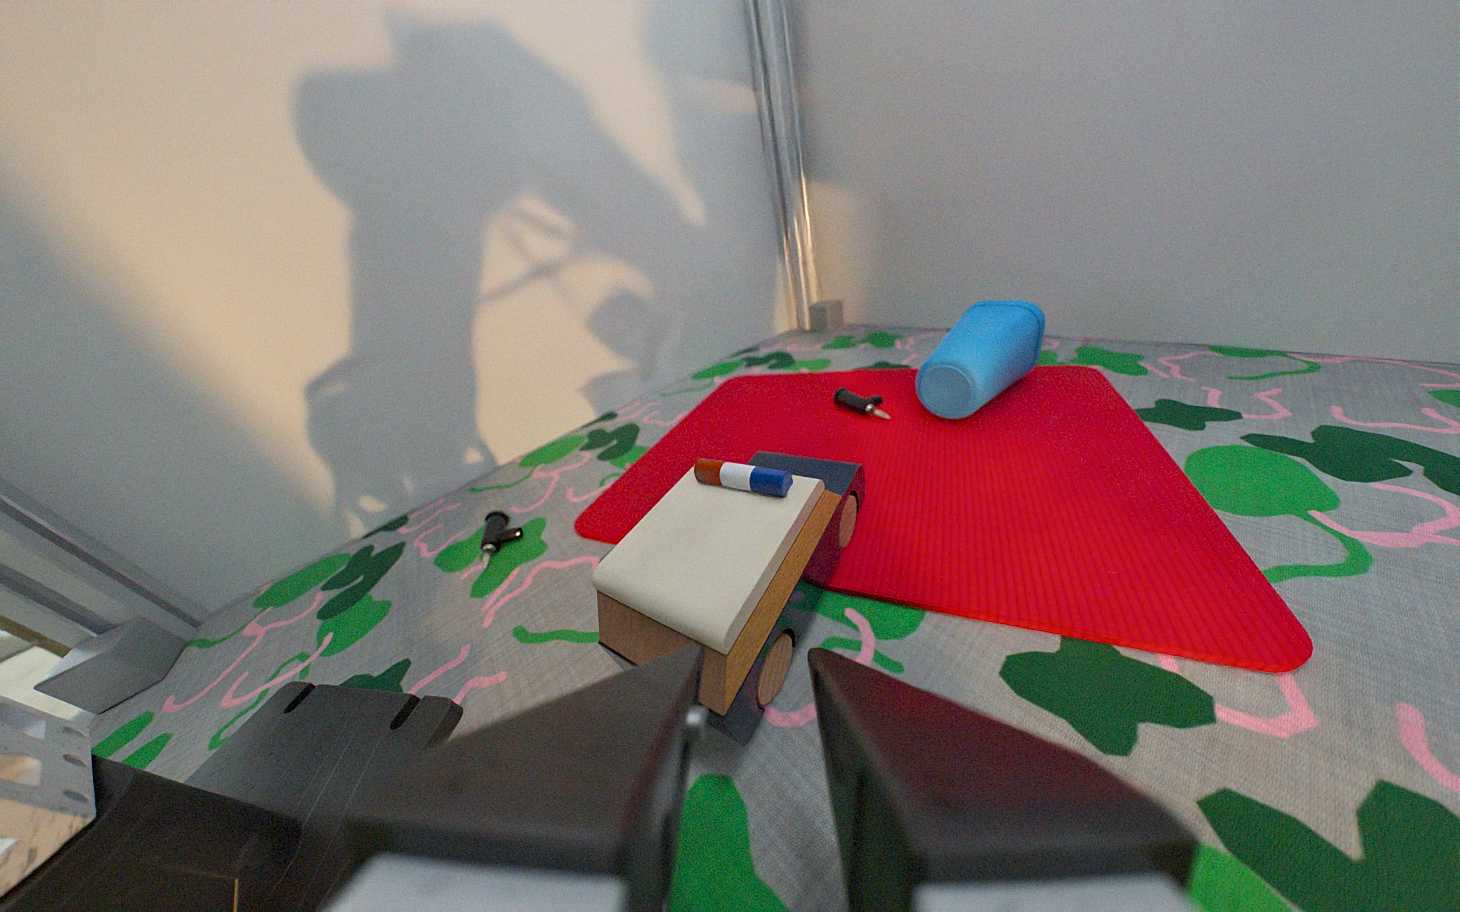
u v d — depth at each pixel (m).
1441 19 0.156
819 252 0.525
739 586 0.110
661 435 0.359
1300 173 0.213
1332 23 0.179
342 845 0.114
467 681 0.172
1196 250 0.266
